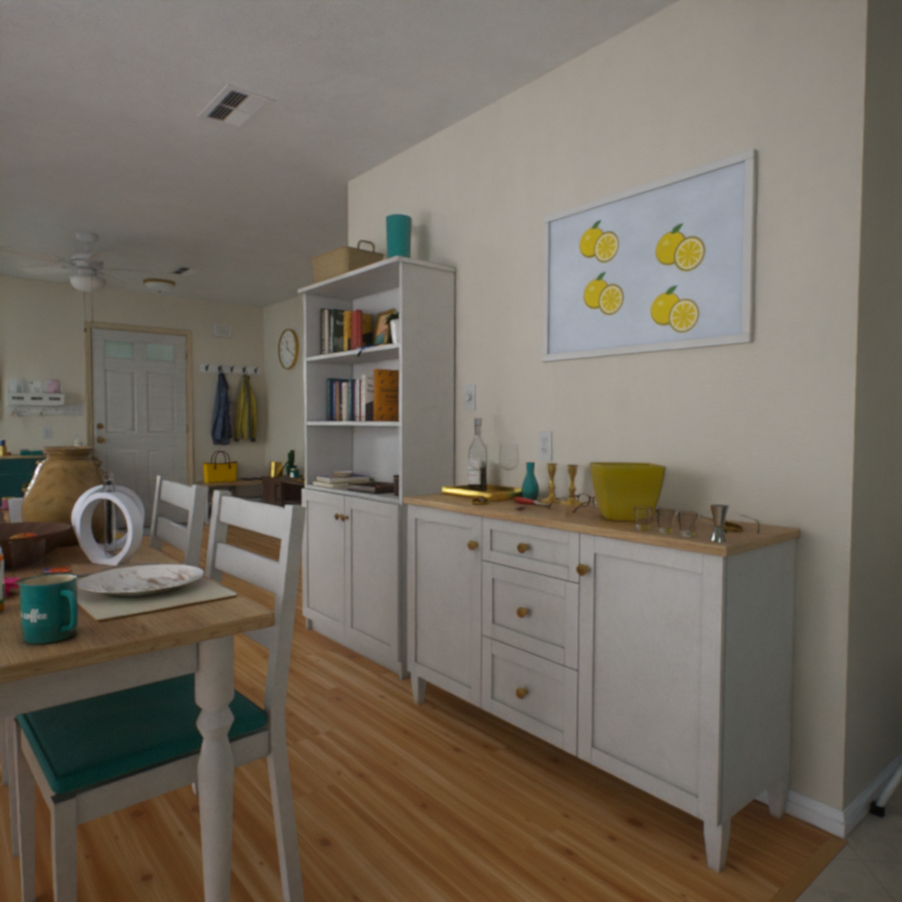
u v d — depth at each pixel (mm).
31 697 1033
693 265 2001
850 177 1674
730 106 1912
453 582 2313
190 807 1851
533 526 1996
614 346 2233
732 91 1906
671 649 1649
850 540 1695
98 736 1288
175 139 3040
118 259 5296
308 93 2609
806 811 1788
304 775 2021
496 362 2702
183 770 1292
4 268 5624
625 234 2188
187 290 6536
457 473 2914
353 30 2189
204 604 1263
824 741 1756
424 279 2772
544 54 2327
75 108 2742
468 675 2263
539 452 2521
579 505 2075
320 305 3412
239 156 3231
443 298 2843
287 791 1441
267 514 1526
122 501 1596
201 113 2772
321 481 3326
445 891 1523
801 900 1498
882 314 1788
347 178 3518
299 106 2717
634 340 2171
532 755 2147
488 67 2413
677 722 1641
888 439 1858
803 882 1553
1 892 1514
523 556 2043
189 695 1486
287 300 7012
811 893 1521
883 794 1808
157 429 6799
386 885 1542
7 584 1317
